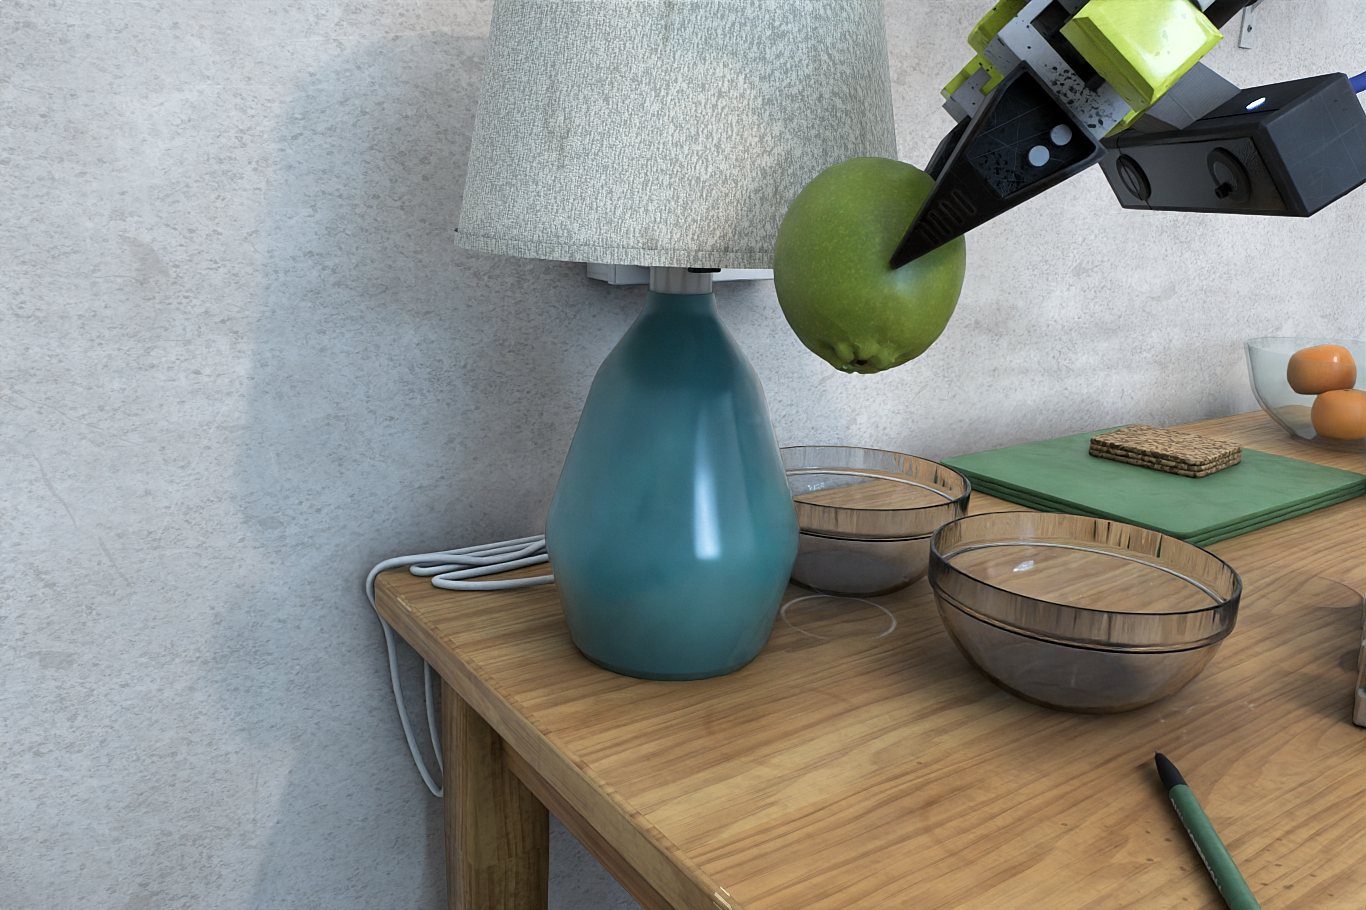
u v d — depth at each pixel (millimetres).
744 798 414
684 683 505
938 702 496
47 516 544
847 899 358
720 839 387
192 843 626
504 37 435
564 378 702
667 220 402
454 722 629
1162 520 735
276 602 623
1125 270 1037
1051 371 1004
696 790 418
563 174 411
